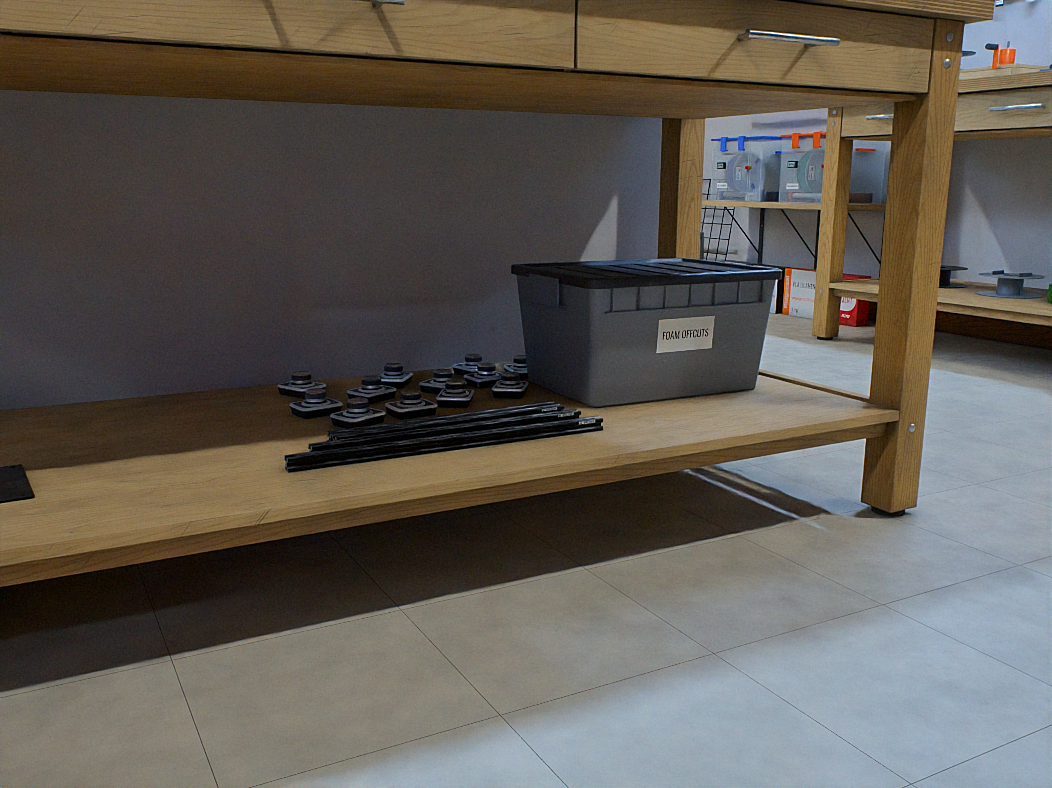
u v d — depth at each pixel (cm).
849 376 294.8
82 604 134.5
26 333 167.1
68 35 95.9
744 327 175.1
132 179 170.3
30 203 163.5
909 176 158.4
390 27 110.0
